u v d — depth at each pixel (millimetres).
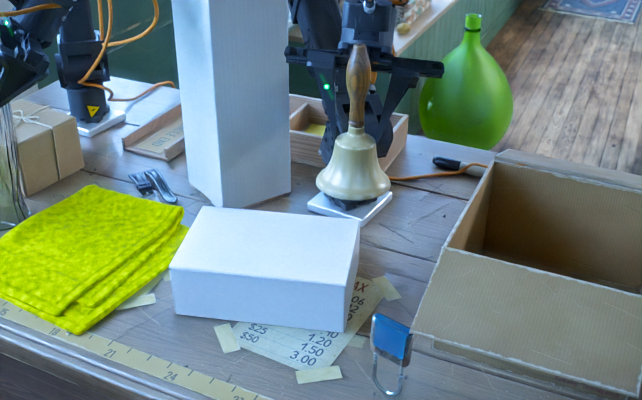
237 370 755
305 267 792
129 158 1146
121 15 2025
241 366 760
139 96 1340
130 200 994
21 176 1024
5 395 927
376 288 869
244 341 791
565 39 4416
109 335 799
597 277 879
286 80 963
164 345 786
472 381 742
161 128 1225
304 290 780
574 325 636
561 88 3762
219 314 817
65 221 960
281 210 1018
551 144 3221
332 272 785
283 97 972
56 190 1062
